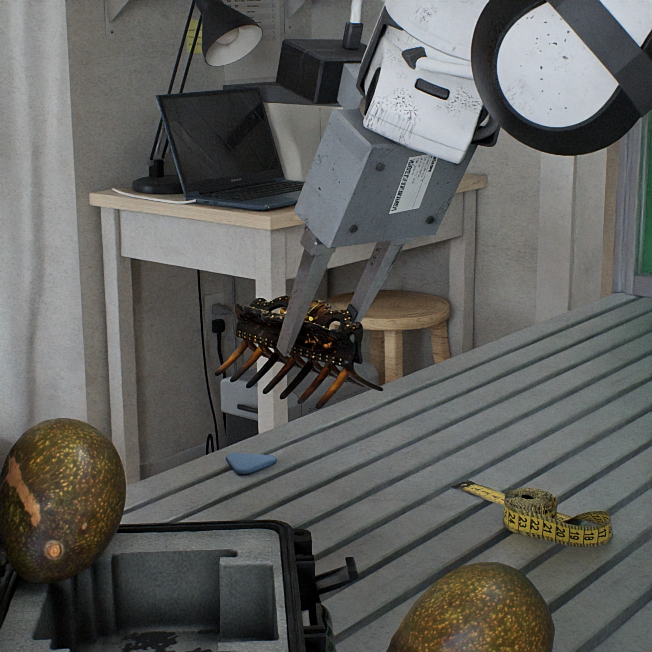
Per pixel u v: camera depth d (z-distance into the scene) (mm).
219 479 1044
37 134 2844
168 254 2732
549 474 1050
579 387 1296
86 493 704
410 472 1067
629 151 1655
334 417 1198
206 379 3123
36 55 2794
